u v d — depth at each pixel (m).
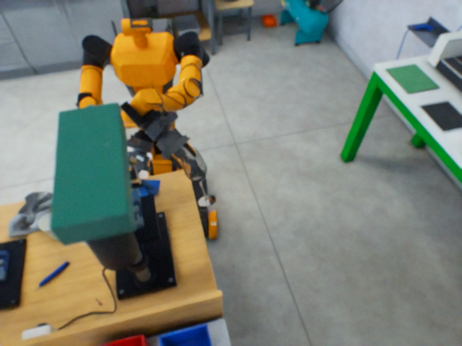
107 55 1.506
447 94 1.981
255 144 2.973
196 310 1.121
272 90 3.433
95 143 0.803
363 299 2.139
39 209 1.498
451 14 2.432
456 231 2.430
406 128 3.081
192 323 1.224
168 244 1.368
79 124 0.844
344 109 3.247
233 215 2.528
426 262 2.288
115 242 0.765
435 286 2.186
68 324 1.211
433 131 1.811
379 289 2.177
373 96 2.278
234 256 2.326
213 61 3.754
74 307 1.247
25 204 1.486
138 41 1.452
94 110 0.876
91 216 0.679
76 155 0.780
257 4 4.246
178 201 1.532
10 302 1.243
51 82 3.542
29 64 3.450
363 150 2.919
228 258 2.317
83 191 0.717
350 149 2.691
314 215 2.522
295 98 3.353
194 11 4.054
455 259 2.299
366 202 2.589
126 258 0.838
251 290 2.180
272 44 3.957
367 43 3.424
